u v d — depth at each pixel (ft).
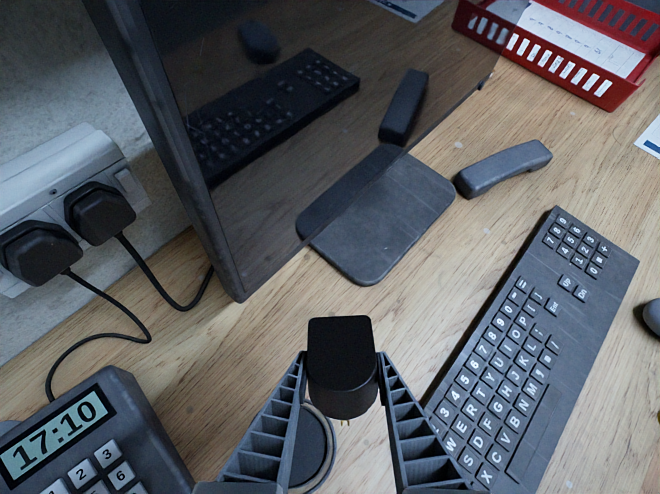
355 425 1.388
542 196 1.970
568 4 2.761
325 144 0.962
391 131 1.280
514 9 1.468
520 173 2.037
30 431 1.137
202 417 1.369
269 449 0.469
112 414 1.192
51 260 0.992
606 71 2.183
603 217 1.929
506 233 1.842
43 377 1.400
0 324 1.294
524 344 1.516
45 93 0.941
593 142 2.190
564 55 2.274
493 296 1.675
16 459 1.110
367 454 1.345
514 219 1.886
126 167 1.077
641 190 2.034
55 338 1.469
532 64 2.434
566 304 1.629
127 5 0.400
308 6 0.601
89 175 1.002
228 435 1.346
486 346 1.494
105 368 1.240
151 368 1.438
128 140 1.210
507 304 1.586
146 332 1.429
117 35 0.426
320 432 1.361
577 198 1.979
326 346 0.625
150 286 1.595
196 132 0.591
